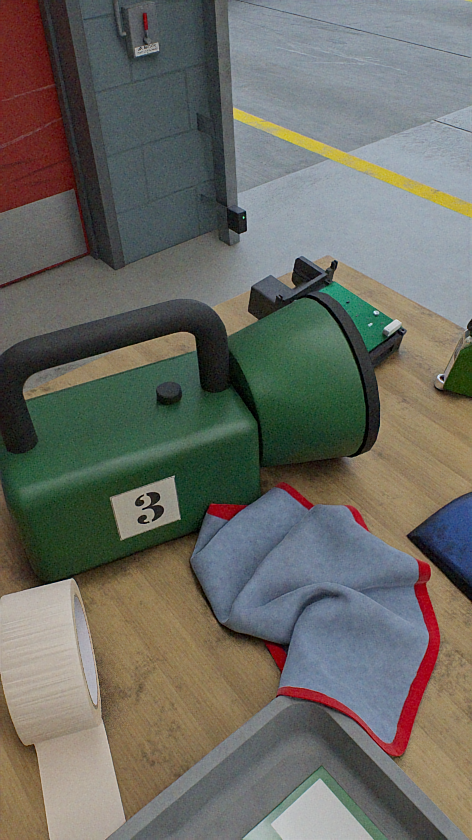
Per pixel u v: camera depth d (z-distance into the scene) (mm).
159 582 500
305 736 407
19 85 2229
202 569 488
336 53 4497
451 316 2284
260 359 493
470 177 3046
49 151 2398
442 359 672
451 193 2941
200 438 474
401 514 535
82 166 2437
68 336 435
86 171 2428
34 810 392
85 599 493
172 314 451
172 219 2659
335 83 4062
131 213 2537
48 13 2130
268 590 466
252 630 452
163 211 2616
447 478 559
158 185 2545
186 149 2539
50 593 401
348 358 492
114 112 2301
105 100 2262
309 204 2933
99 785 400
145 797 394
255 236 2752
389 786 370
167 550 521
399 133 3455
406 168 3148
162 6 2217
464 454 578
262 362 492
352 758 389
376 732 399
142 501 480
